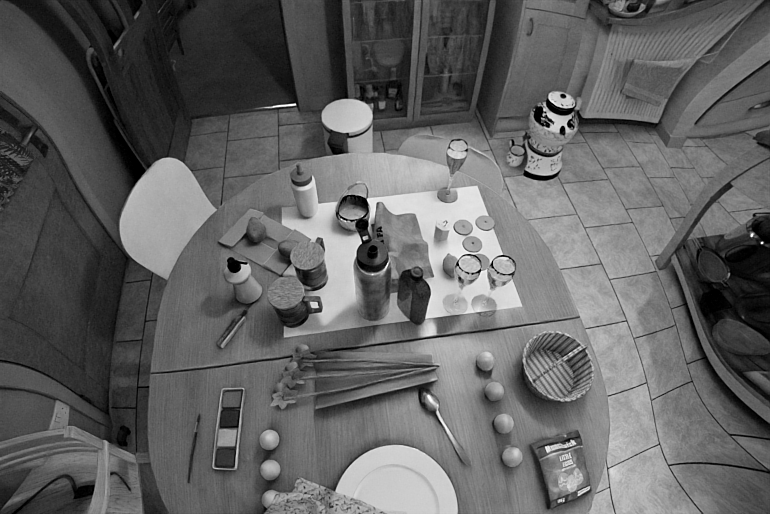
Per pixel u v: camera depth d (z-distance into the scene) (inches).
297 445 36.37
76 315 60.89
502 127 100.60
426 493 33.74
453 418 37.48
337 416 37.70
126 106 66.86
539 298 44.08
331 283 45.36
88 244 67.79
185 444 36.27
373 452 35.20
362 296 38.42
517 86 88.92
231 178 94.40
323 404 37.09
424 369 39.25
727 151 101.94
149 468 60.29
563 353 39.90
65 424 49.24
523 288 44.77
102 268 71.61
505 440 36.33
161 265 55.73
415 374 39.55
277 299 38.89
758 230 65.75
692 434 60.42
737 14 76.19
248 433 36.94
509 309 43.41
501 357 40.57
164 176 55.66
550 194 90.67
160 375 39.86
